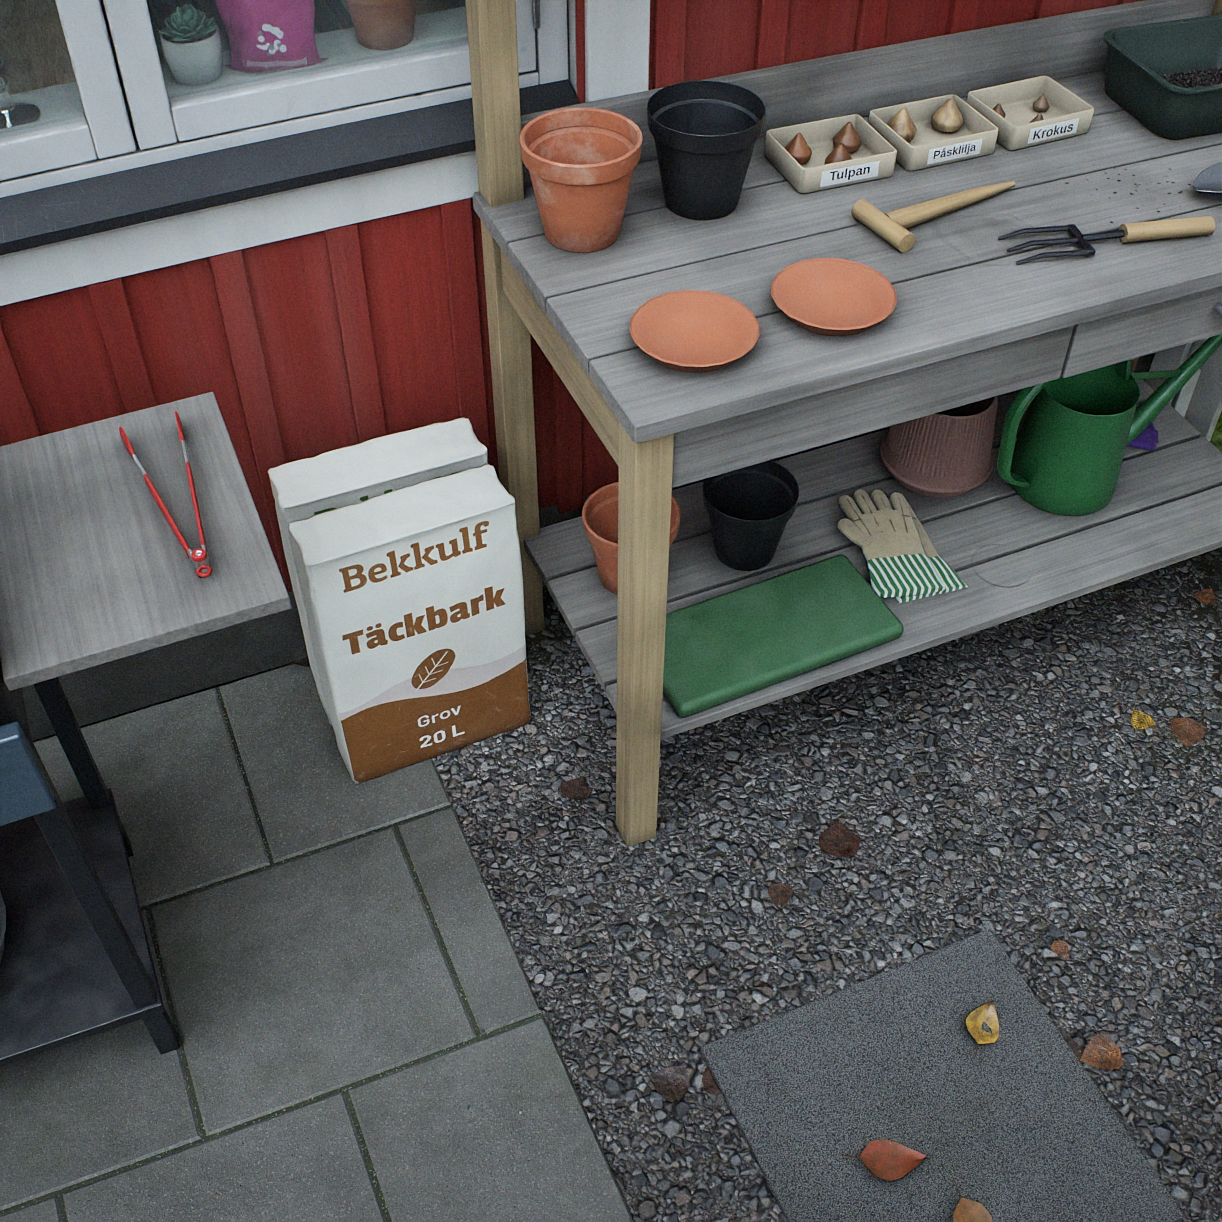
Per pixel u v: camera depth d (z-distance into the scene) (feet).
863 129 6.580
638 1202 6.110
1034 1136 6.264
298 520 6.617
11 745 4.648
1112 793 7.613
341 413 7.143
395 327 6.913
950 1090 6.420
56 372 6.328
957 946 6.934
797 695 8.087
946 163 6.533
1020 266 5.958
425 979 6.858
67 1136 6.291
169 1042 6.520
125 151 5.822
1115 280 5.894
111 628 4.745
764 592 7.406
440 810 7.557
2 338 6.054
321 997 6.788
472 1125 6.353
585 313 5.703
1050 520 7.933
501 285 6.582
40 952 6.421
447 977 6.866
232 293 6.367
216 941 6.992
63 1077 6.486
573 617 7.416
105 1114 6.366
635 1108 6.408
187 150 5.937
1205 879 7.235
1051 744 7.844
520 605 7.216
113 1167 6.199
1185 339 6.328
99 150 5.773
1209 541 7.822
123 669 7.754
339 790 7.631
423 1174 6.196
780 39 6.581
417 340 7.020
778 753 7.804
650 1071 6.532
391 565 6.641
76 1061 6.542
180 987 6.816
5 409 6.299
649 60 6.440
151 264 6.104
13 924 6.520
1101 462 7.695
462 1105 6.419
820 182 6.323
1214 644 8.357
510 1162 6.236
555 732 7.902
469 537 6.752
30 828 6.892
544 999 6.784
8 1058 6.072
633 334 5.485
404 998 6.787
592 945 6.987
